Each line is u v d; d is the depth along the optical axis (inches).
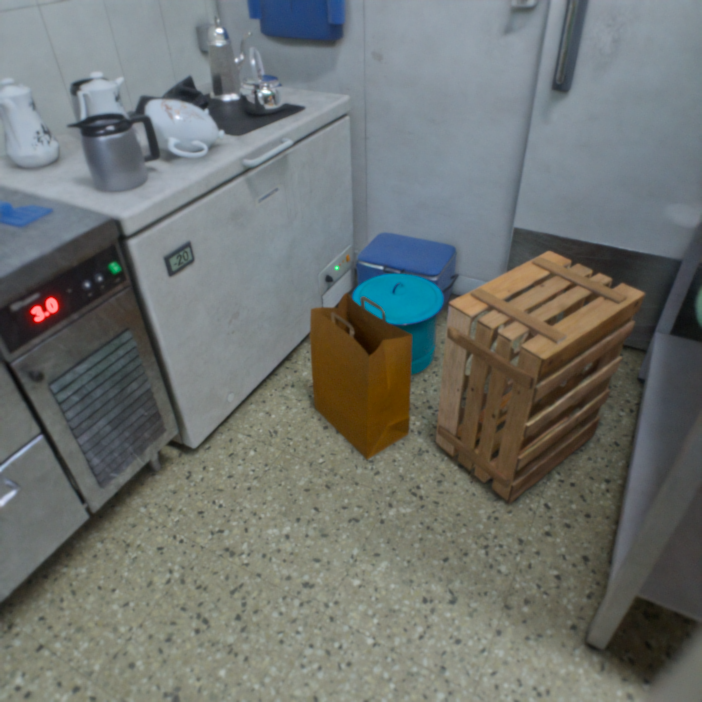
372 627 54.73
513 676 50.88
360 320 70.75
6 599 58.21
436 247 92.41
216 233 62.75
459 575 58.63
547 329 53.45
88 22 72.73
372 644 53.48
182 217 57.40
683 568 48.82
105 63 76.49
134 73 80.95
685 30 61.40
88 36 73.27
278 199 71.42
